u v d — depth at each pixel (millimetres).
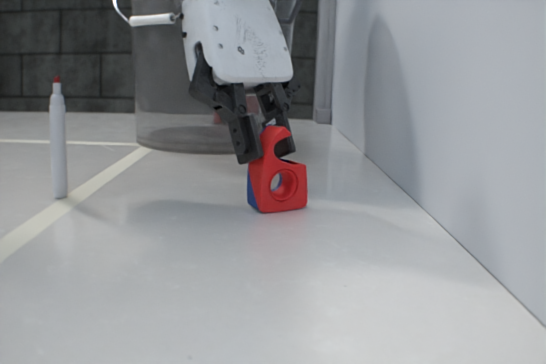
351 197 537
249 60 458
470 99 387
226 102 448
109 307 270
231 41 448
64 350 223
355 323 266
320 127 1160
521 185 299
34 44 2165
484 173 357
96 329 245
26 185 523
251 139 454
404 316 275
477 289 311
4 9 2128
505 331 256
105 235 385
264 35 476
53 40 2160
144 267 329
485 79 358
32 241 360
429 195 484
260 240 393
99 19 2137
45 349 222
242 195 526
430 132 487
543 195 272
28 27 2147
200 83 436
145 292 292
